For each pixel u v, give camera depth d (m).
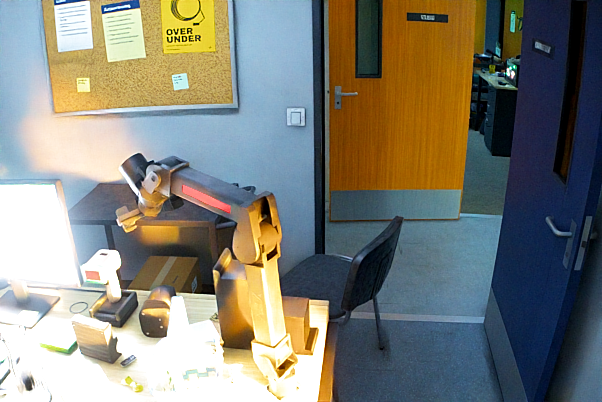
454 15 3.385
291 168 2.655
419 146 3.873
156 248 2.983
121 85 2.517
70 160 2.772
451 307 3.114
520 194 2.288
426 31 3.448
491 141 5.611
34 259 1.395
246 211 0.961
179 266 2.758
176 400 1.063
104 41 2.409
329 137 3.838
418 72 3.597
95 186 2.834
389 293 3.268
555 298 1.798
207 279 3.043
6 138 2.745
